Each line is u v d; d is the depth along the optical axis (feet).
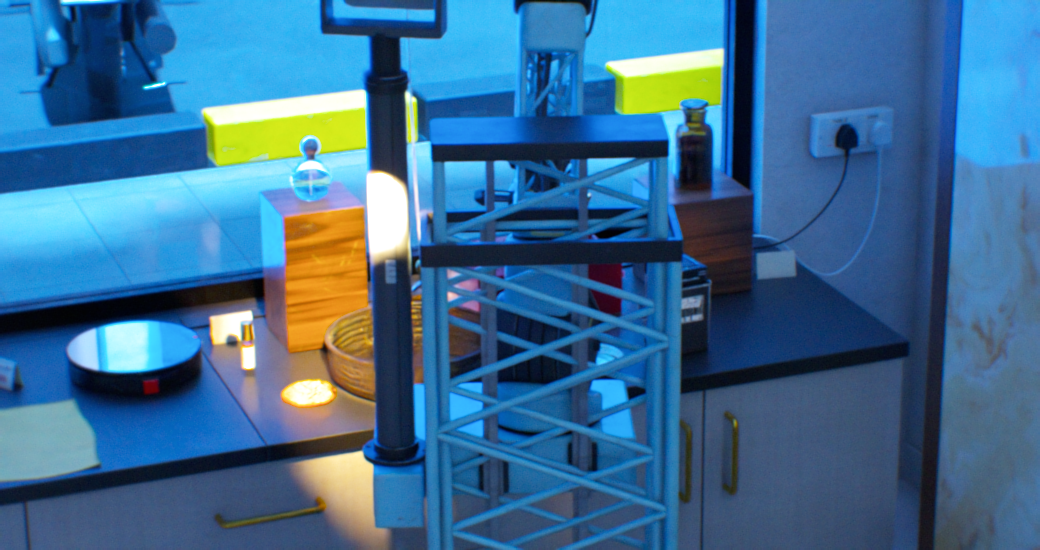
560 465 11.017
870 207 15.420
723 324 13.843
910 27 15.095
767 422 13.486
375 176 10.416
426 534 12.957
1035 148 12.135
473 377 10.520
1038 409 12.439
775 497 13.669
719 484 13.508
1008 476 12.806
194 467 12.305
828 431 13.649
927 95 15.242
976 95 12.590
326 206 13.377
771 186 15.117
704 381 13.200
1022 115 12.205
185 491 12.382
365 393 12.849
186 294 14.152
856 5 14.911
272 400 12.927
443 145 10.138
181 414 12.773
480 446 10.580
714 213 14.059
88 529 12.262
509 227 10.636
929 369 13.428
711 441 13.397
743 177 15.198
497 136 10.228
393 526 10.828
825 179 15.237
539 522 13.179
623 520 13.364
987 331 12.806
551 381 11.053
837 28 14.917
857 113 15.038
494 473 11.022
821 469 13.716
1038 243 12.227
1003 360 12.695
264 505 12.565
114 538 12.329
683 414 13.277
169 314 14.076
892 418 13.773
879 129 15.023
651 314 10.681
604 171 10.223
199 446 12.403
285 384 13.122
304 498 12.632
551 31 10.901
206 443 12.436
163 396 12.991
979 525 13.159
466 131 10.296
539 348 10.490
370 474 12.722
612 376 10.900
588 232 10.631
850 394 13.619
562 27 10.901
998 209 12.539
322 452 12.531
